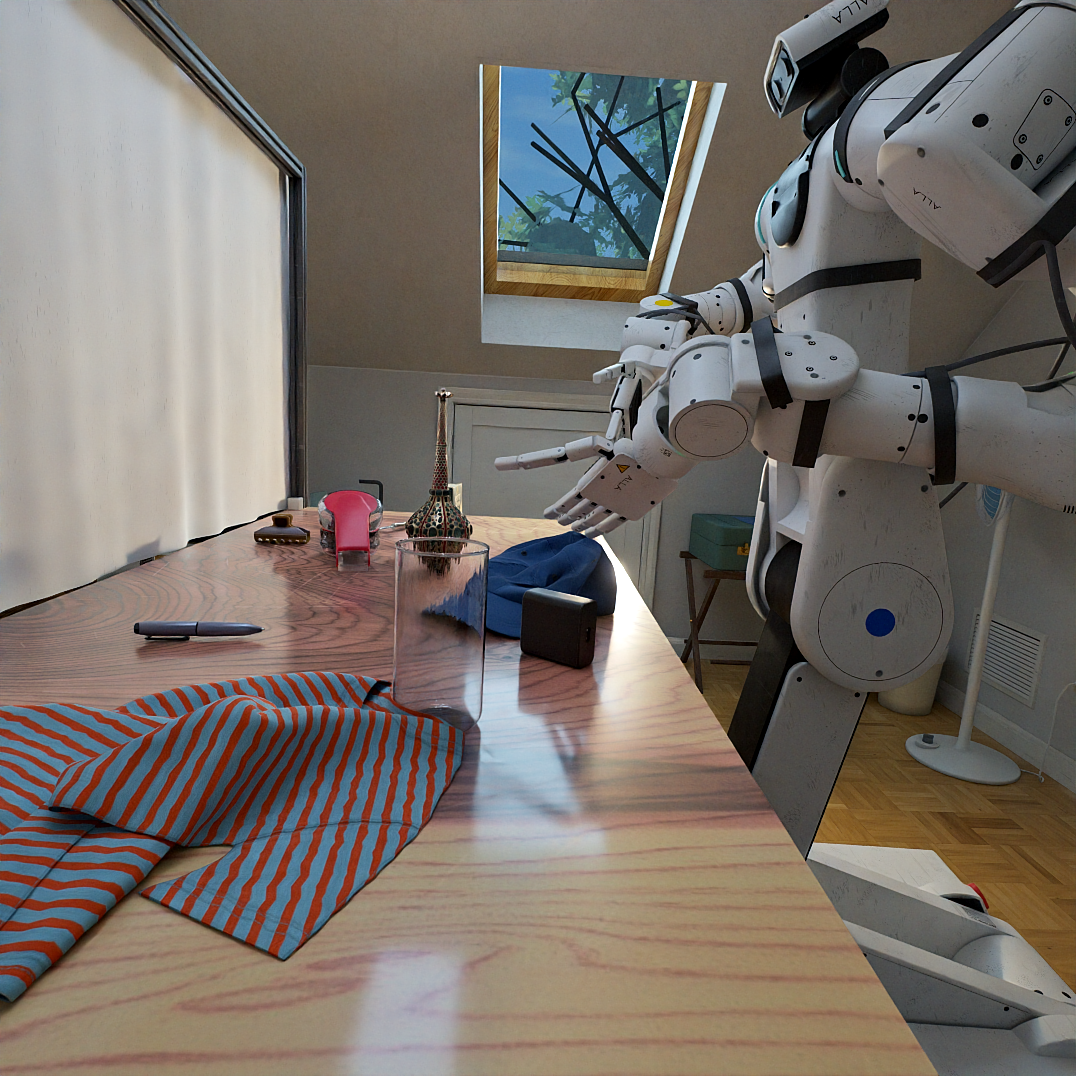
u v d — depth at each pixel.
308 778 0.435
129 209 0.943
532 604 0.691
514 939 0.321
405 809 0.416
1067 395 0.577
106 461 0.918
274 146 1.326
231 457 1.320
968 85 0.486
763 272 0.981
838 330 0.703
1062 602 2.197
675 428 0.634
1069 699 2.152
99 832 0.360
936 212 0.531
